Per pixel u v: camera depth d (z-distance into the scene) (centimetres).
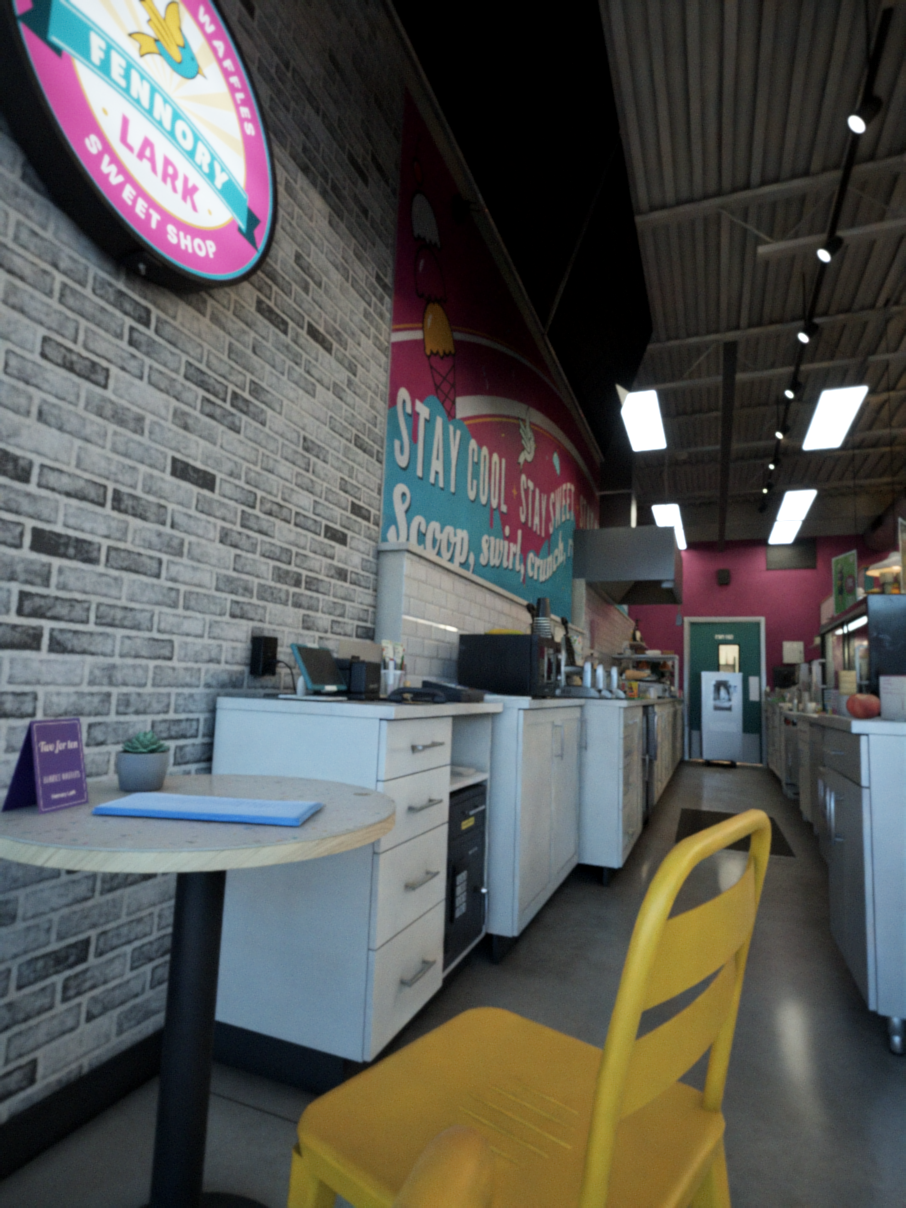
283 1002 155.1
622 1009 52.1
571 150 273.9
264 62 196.2
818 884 336.8
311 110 219.2
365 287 252.6
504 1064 88.3
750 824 69.3
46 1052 130.3
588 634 631.3
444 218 327.2
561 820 290.8
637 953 52.1
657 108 322.7
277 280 201.4
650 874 343.1
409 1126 75.1
